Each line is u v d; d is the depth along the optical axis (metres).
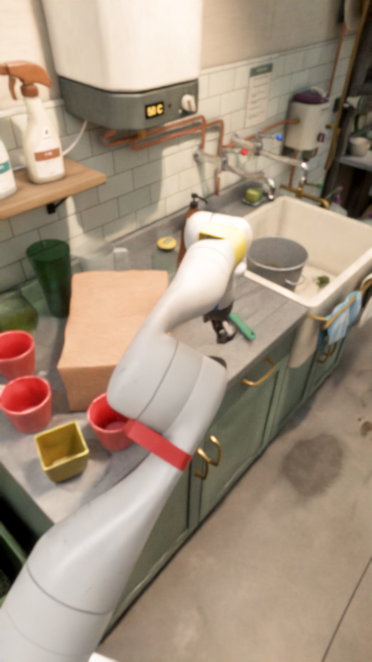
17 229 1.200
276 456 1.967
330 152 2.204
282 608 1.521
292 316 1.327
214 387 0.407
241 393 1.317
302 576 1.599
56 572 0.362
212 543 1.673
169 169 1.547
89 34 0.955
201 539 1.683
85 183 1.076
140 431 0.400
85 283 1.150
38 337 1.218
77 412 1.026
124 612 1.497
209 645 1.438
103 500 0.402
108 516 0.384
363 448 2.018
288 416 1.957
